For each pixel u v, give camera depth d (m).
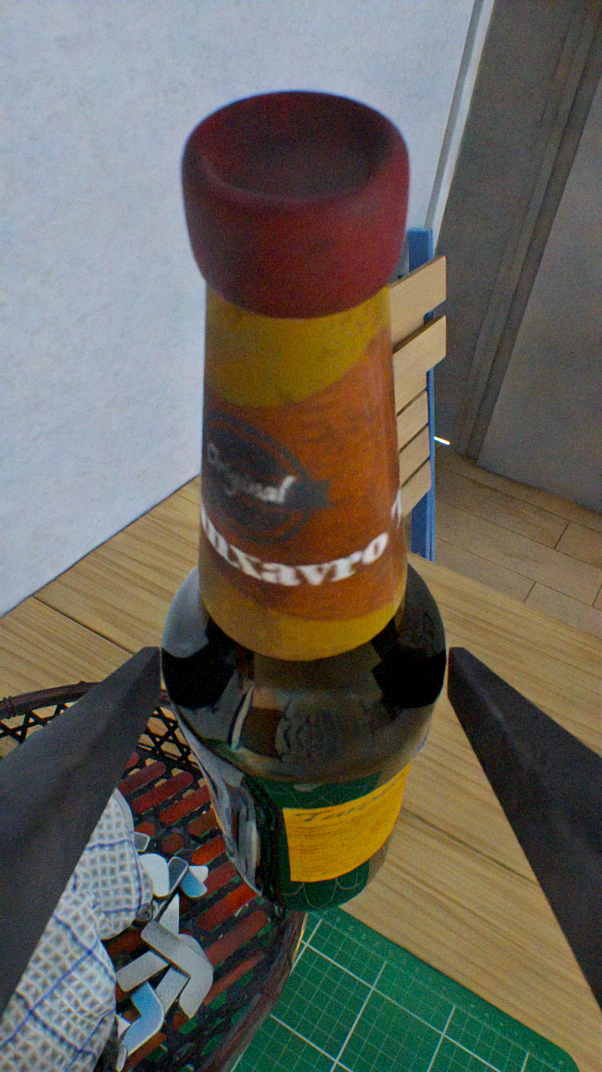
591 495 2.336
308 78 0.806
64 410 0.691
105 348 0.704
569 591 2.061
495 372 2.334
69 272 0.628
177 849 0.524
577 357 2.155
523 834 0.124
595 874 0.094
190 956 0.465
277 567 0.133
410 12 0.933
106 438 0.760
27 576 0.742
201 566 0.154
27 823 0.103
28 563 0.735
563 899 0.105
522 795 0.125
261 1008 0.413
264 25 0.711
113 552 0.817
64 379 0.674
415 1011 0.513
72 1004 0.409
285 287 0.092
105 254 0.655
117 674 0.167
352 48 0.855
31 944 0.100
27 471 0.681
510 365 2.254
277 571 0.133
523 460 2.382
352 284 0.094
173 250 0.731
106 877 0.467
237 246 0.089
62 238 0.607
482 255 2.219
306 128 0.099
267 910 0.505
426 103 1.076
